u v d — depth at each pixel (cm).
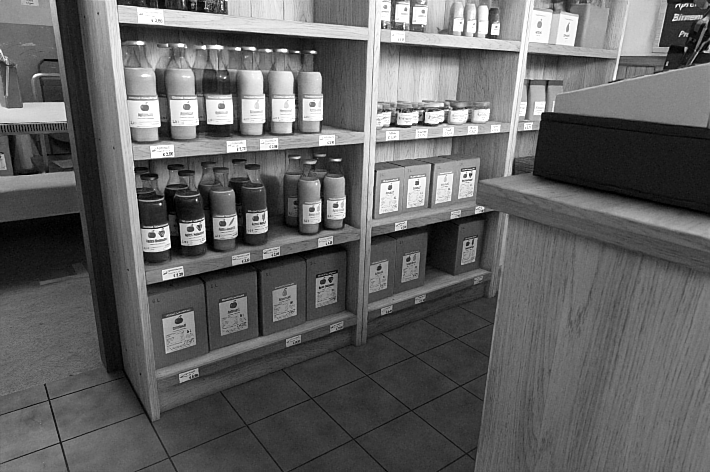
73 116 154.0
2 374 179.5
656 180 67.6
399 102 214.7
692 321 60.5
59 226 336.1
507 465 88.1
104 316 176.0
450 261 243.0
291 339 183.3
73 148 160.7
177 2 161.0
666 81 65.5
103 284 172.6
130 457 144.3
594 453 74.0
